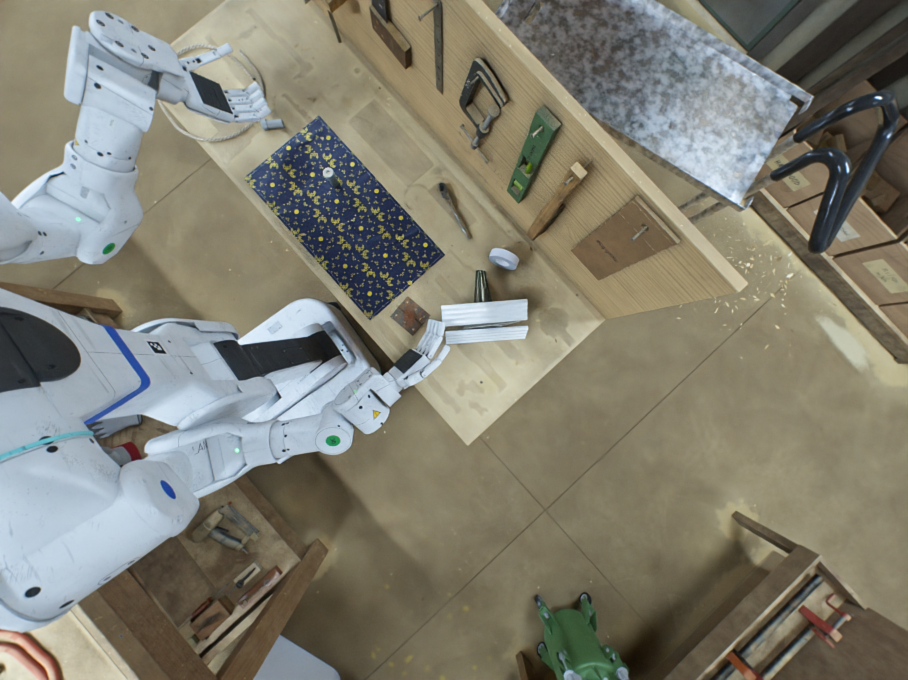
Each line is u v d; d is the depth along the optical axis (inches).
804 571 48.73
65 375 14.18
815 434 64.55
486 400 30.48
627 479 63.63
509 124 21.86
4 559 11.60
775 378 65.02
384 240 31.08
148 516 13.60
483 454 63.53
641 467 63.78
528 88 18.34
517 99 19.63
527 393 64.26
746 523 60.30
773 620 48.82
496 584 62.30
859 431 64.68
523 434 63.83
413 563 62.30
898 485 64.23
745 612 49.80
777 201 62.75
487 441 63.68
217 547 55.58
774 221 64.82
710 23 68.67
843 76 60.15
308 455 63.10
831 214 26.01
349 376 49.22
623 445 63.96
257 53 31.94
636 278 22.81
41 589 11.89
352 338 50.49
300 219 31.08
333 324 49.59
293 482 62.81
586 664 48.29
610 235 21.20
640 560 62.86
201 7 67.53
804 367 65.21
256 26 32.08
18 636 28.44
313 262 30.94
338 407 24.41
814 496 63.91
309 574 54.56
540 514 63.07
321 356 43.09
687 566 62.93
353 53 32.07
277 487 62.72
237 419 26.10
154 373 19.56
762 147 30.13
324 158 31.42
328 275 30.90
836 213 25.99
